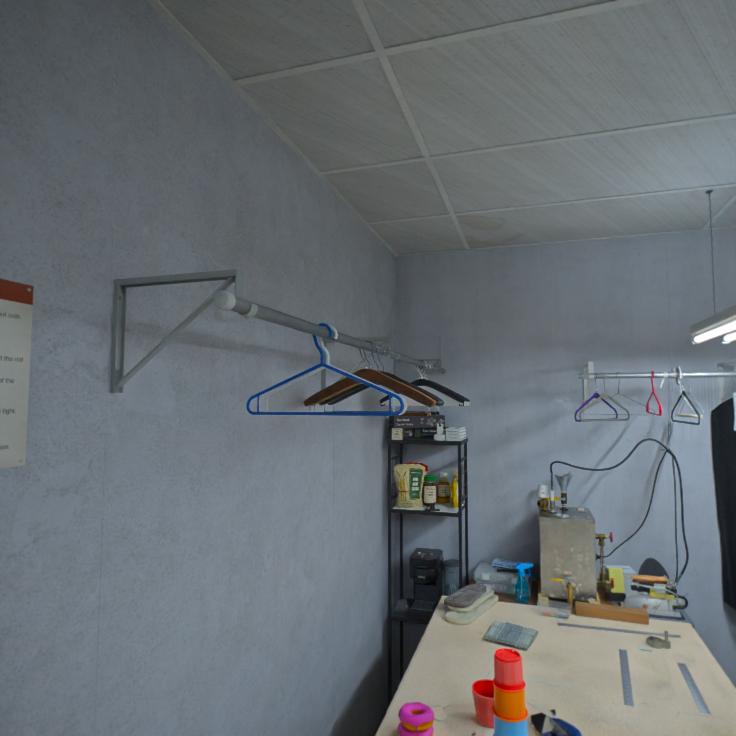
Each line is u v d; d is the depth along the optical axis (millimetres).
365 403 2595
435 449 3068
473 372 3032
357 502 2450
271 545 1651
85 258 986
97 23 1025
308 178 1984
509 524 2916
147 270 1144
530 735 1516
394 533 3070
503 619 2318
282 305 1757
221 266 1417
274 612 1661
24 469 860
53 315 918
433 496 2860
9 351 835
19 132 864
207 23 1236
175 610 1210
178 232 1247
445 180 2118
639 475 2738
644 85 1479
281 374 1740
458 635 2161
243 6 1183
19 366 851
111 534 1033
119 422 1058
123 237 1079
